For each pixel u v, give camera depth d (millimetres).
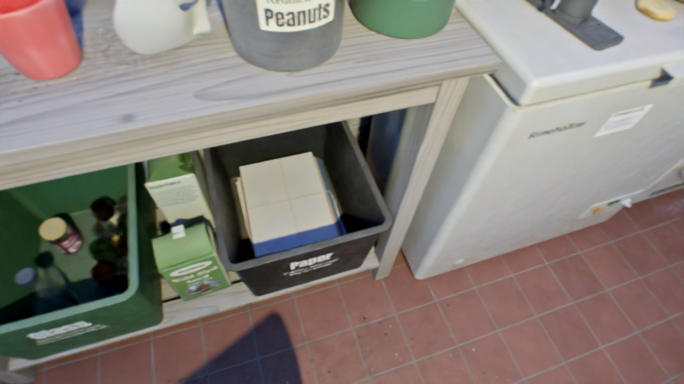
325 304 1226
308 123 581
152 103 470
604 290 1292
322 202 1153
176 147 536
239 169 1316
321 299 1234
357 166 1058
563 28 667
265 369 1106
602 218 1369
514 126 664
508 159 755
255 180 1197
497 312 1233
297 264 966
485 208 926
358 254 1052
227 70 512
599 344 1186
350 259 1068
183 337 1147
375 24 564
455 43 572
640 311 1254
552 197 1016
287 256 868
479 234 1068
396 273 1298
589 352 1171
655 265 1355
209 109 468
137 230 955
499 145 706
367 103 586
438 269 1217
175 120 457
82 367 1085
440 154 904
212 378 1086
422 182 833
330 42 507
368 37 571
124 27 462
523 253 1362
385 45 561
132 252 856
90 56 518
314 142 1332
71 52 480
